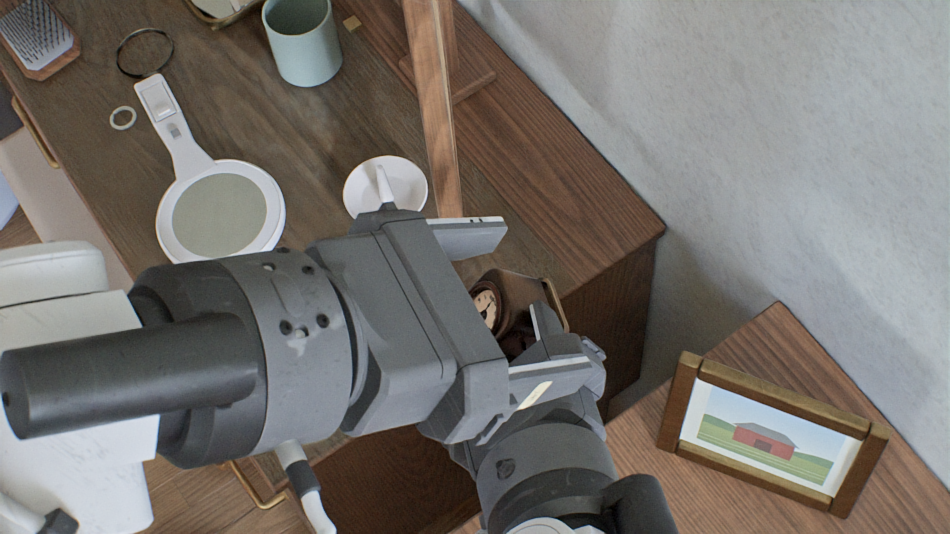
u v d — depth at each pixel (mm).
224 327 518
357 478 1364
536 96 1413
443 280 635
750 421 1063
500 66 1433
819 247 1077
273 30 1356
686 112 1150
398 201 1354
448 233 677
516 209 1352
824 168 996
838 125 942
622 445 1143
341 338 572
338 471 1320
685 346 1494
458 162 1381
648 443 1143
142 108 1439
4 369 481
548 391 657
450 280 637
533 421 863
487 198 1360
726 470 1116
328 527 562
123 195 1389
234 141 1411
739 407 1055
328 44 1386
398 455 1385
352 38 1463
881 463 1119
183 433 550
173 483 2017
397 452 1377
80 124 1435
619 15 1152
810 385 1157
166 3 1505
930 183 877
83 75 1466
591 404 891
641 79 1191
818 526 1098
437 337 614
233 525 1981
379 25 1469
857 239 1013
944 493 1103
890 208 943
